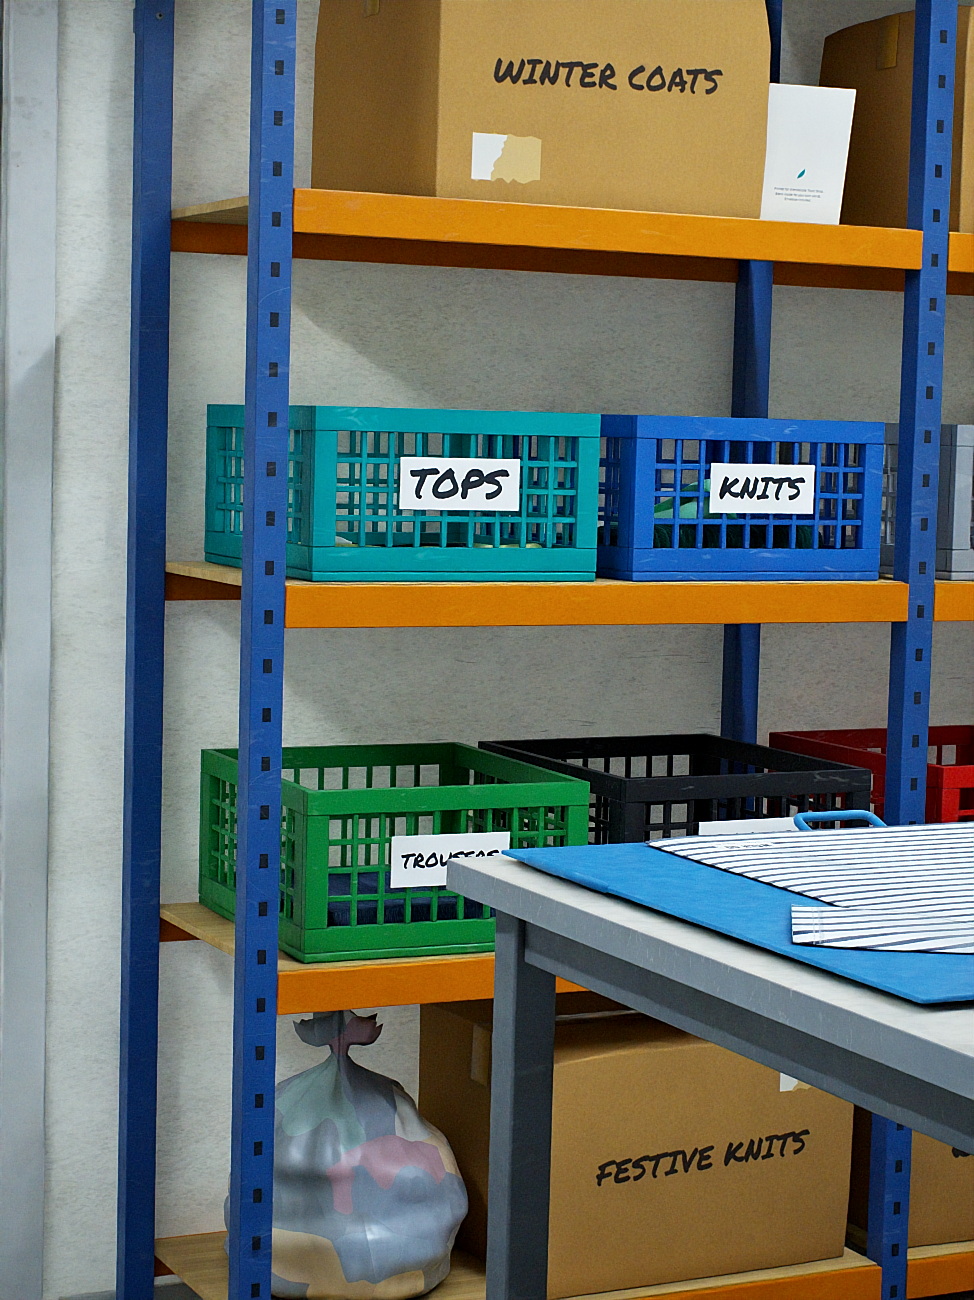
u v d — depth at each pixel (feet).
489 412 10.067
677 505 10.471
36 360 10.717
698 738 12.098
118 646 11.028
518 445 11.299
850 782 10.954
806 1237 11.114
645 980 6.544
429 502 9.993
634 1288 10.748
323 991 9.884
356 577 9.904
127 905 10.981
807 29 12.236
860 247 10.644
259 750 9.695
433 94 9.944
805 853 7.218
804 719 12.554
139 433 10.790
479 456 11.273
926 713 10.990
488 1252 7.309
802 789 10.848
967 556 11.084
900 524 10.943
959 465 11.024
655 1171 10.727
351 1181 10.348
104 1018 11.141
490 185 10.035
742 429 10.568
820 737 12.365
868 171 11.657
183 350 11.042
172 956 11.252
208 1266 10.883
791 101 10.640
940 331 10.857
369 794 10.001
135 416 10.808
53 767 10.949
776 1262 11.054
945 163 10.797
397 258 11.318
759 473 10.616
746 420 10.573
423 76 10.010
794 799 11.460
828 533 11.223
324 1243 10.275
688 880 6.823
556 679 11.950
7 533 10.727
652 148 10.331
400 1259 10.327
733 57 10.469
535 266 11.609
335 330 11.333
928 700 10.989
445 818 11.535
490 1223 7.295
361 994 9.954
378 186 10.387
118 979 11.154
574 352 11.848
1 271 10.673
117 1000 11.160
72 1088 11.106
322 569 9.846
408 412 9.932
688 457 12.153
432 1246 10.406
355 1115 10.410
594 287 11.864
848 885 6.727
